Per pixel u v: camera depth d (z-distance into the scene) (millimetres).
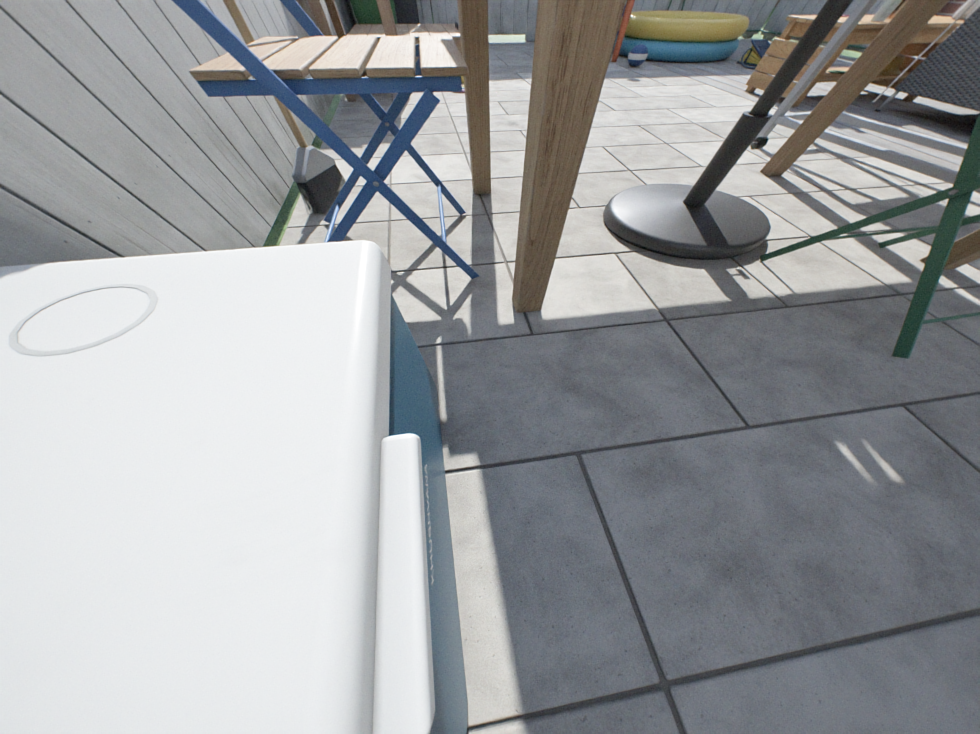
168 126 570
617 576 391
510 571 393
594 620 364
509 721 318
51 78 402
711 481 464
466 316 681
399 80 393
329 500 130
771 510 440
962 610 372
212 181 653
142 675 98
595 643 352
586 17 246
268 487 133
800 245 719
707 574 393
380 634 119
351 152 446
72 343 183
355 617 112
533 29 3226
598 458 485
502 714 318
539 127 322
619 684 331
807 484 463
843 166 1225
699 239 794
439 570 290
